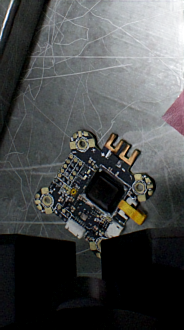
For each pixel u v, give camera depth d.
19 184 0.274
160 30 0.255
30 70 0.273
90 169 0.261
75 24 0.266
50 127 0.270
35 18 0.266
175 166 0.253
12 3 0.247
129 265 0.135
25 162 0.273
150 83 0.256
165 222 0.254
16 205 0.274
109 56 0.262
